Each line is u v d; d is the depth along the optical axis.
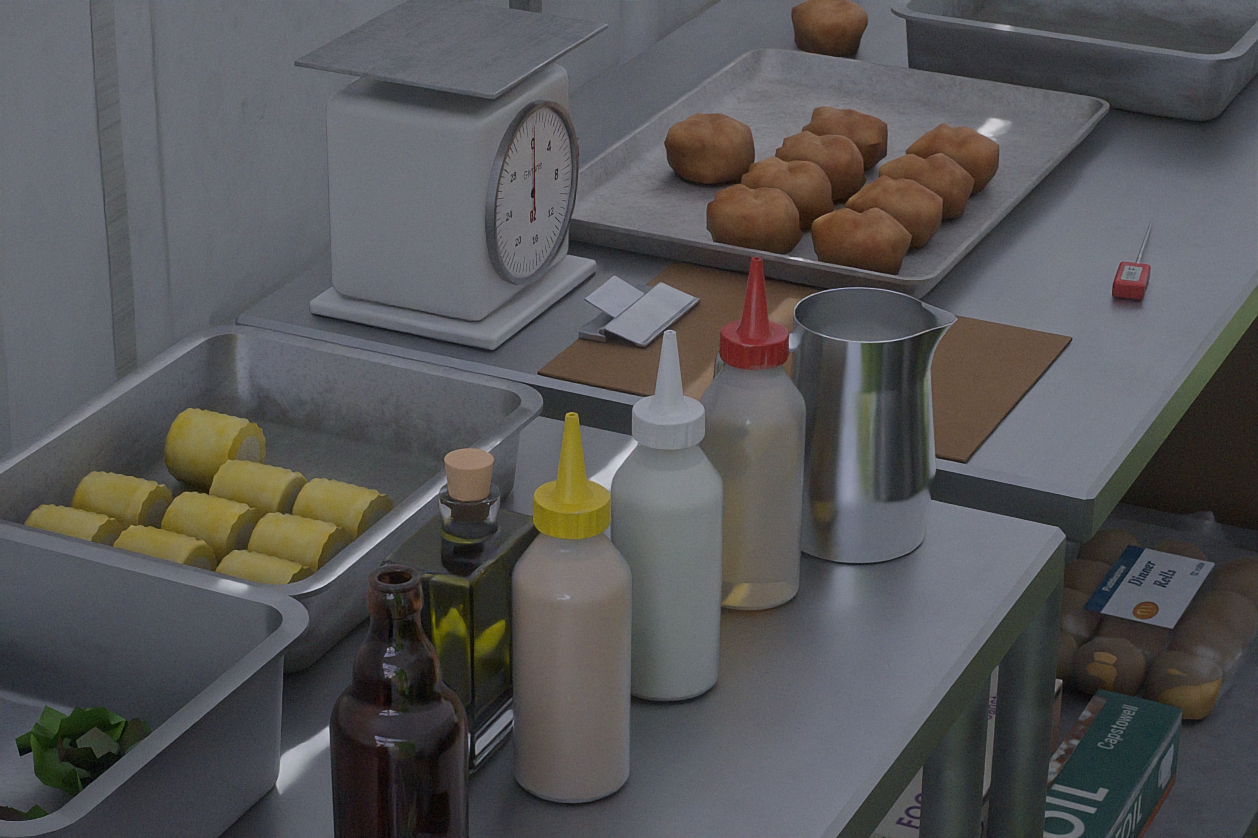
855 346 1.810
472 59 2.137
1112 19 2.859
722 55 2.779
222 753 1.559
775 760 1.660
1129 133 2.597
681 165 2.468
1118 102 2.643
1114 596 3.141
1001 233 2.381
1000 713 2.100
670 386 1.656
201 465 1.925
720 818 1.607
